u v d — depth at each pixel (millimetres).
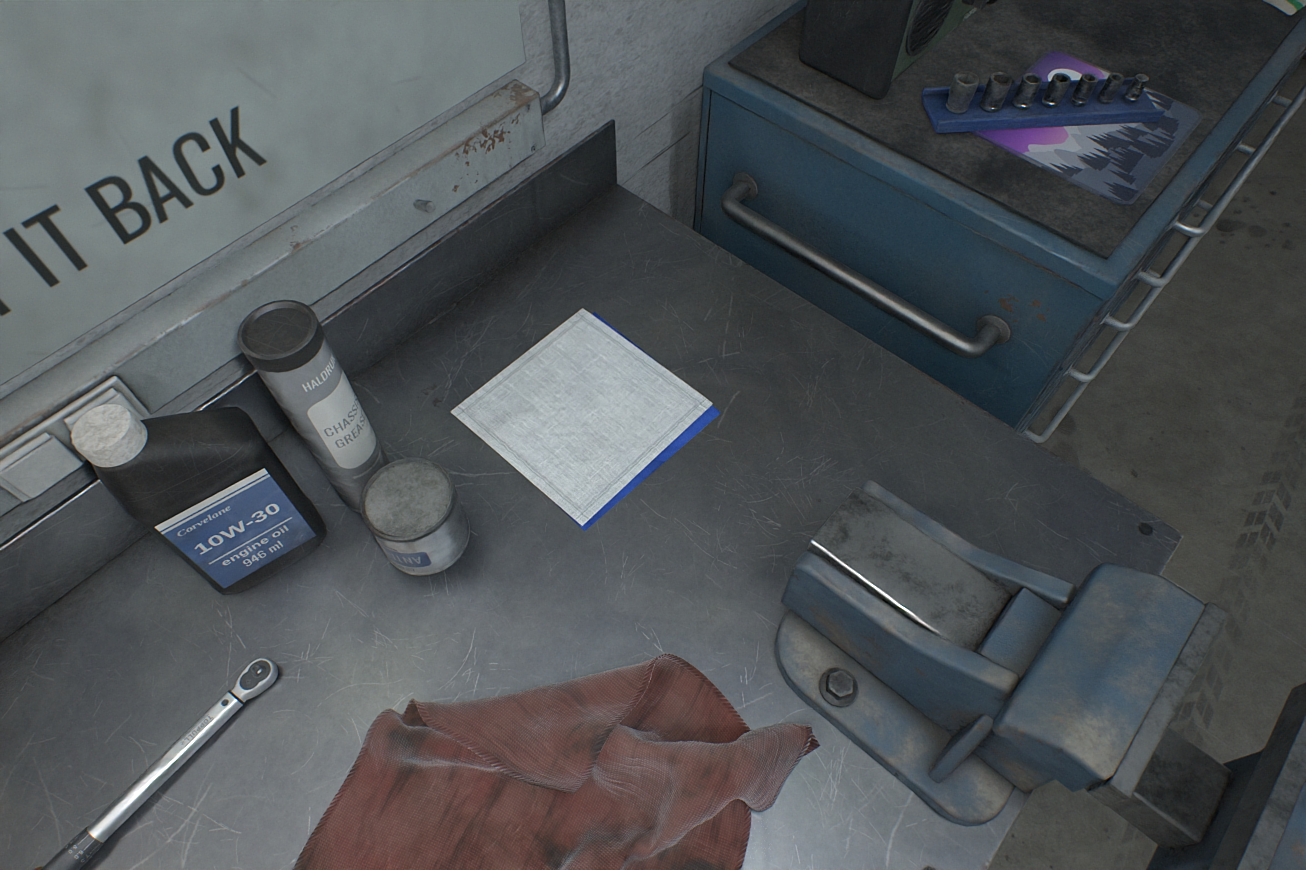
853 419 830
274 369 581
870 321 1077
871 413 834
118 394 643
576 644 704
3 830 624
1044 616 586
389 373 856
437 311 891
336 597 725
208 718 653
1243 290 2137
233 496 631
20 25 484
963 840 625
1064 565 746
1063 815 1464
